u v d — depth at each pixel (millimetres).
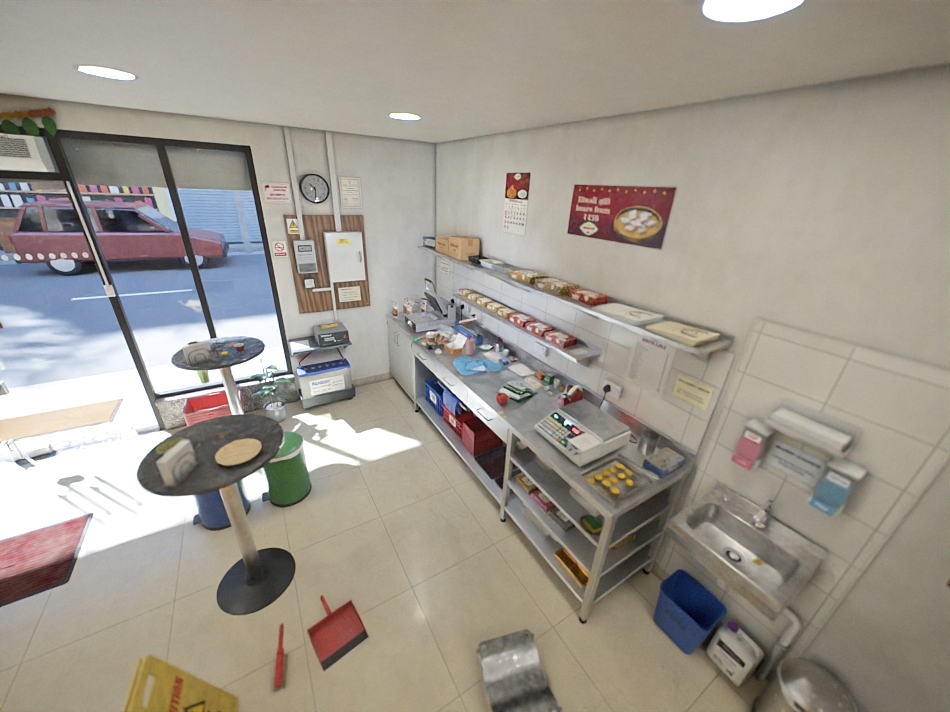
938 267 1159
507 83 1505
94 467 2976
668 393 2032
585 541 2098
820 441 1413
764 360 1609
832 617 1574
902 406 1279
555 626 2049
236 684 1750
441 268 4141
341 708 1688
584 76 1363
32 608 2009
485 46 1123
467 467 3178
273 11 959
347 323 3986
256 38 1153
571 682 1818
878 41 954
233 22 1041
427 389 3769
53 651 1835
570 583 2114
